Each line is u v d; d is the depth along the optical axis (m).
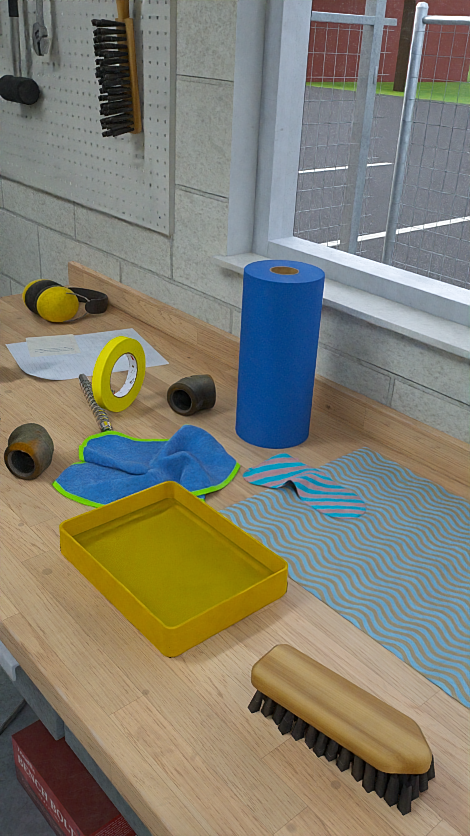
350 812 0.658
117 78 1.468
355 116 3.788
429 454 1.190
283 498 1.097
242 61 1.325
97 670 0.789
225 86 1.349
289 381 1.176
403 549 1.000
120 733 0.720
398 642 0.846
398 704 0.768
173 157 1.507
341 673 0.802
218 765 0.694
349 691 0.713
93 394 1.265
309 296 1.124
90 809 1.273
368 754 0.660
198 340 1.581
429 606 0.902
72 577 0.919
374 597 0.912
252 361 1.176
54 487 1.087
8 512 1.034
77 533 0.967
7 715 1.583
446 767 0.704
